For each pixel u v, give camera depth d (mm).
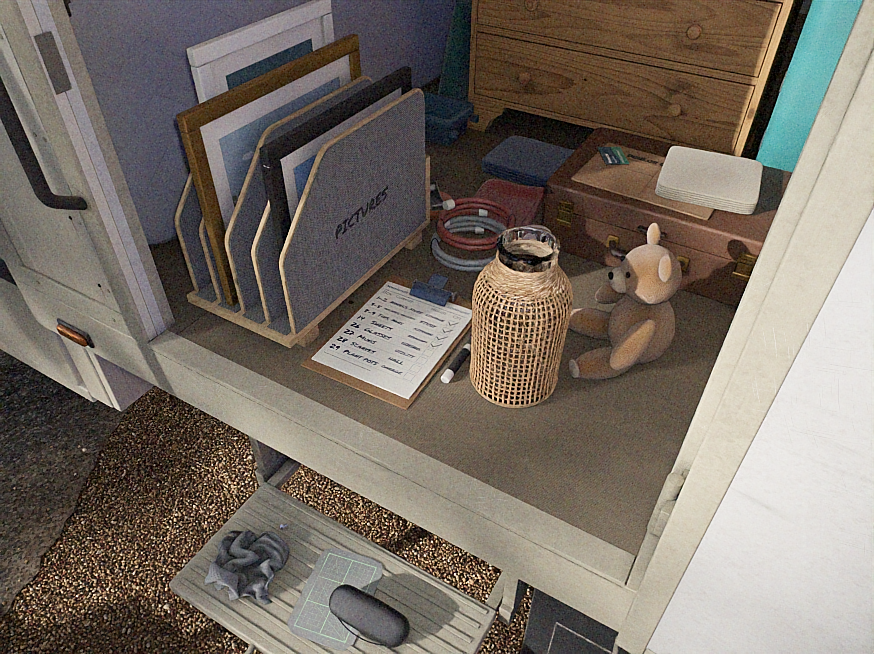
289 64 1173
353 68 1323
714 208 1333
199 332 1275
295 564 1284
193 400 1288
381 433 1091
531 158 1758
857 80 430
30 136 1032
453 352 1242
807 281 433
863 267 409
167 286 1382
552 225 1465
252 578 1251
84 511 1984
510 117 2039
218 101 1051
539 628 1161
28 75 923
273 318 1226
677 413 1134
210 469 2099
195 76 1082
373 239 1324
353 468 1110
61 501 2000
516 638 1712
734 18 1460
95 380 1818
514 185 1679
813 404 482
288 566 1281
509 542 991
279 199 1074
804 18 1748
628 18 1571
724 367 612
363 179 1217
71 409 2276
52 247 1229
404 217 1406
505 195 1661
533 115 2053
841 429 480
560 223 1449
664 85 1619
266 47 1193
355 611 1170
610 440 1088
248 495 2027
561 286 1012
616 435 1096
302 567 1280
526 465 1048
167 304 1260
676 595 706
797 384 481
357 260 1298
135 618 1737
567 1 1620
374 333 1269
